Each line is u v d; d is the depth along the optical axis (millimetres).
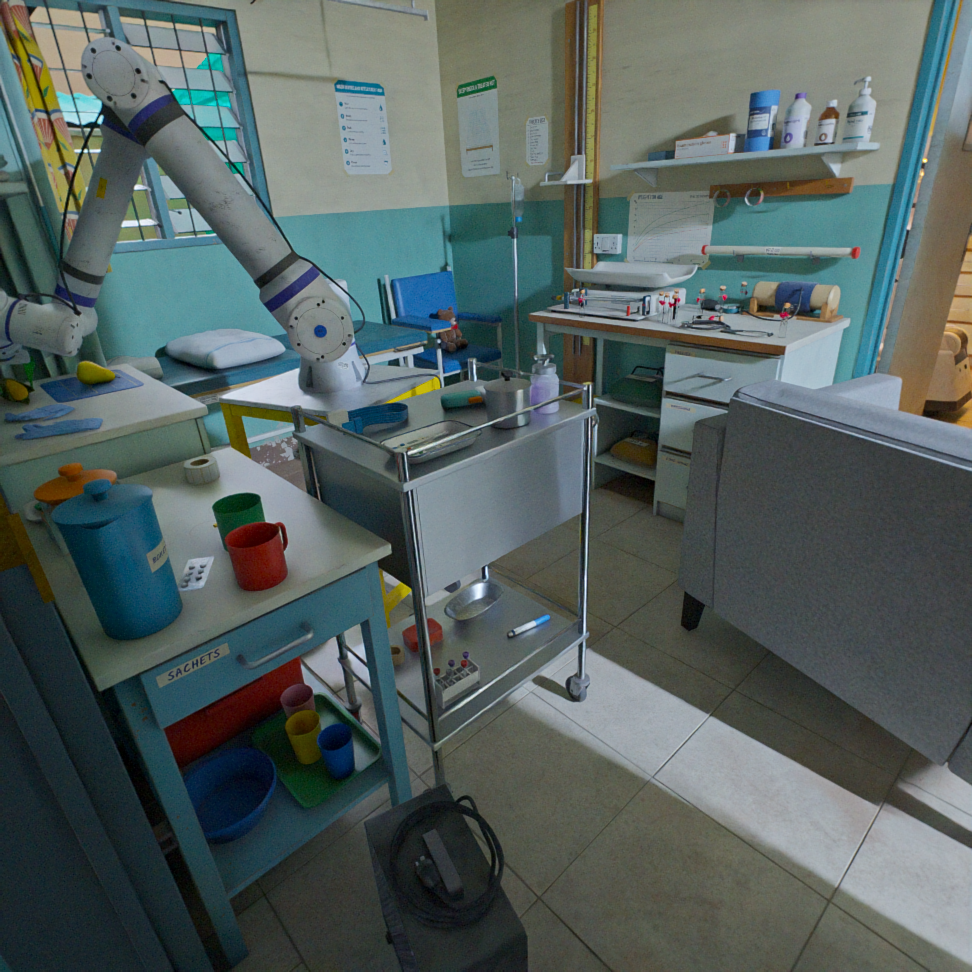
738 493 1594
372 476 1085
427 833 1025
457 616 1672
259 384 1828
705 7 2319
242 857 1159
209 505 1262
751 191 2395
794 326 2223
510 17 2952
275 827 1212
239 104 2824
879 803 1381
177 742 1318
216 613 920
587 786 1460
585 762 1522
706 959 1121
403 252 3571
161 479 1400
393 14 3131
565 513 1380
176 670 880
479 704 1381
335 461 1239
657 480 2552
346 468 1213
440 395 1469
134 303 2721
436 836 1018
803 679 1735
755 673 1766
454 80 3337
